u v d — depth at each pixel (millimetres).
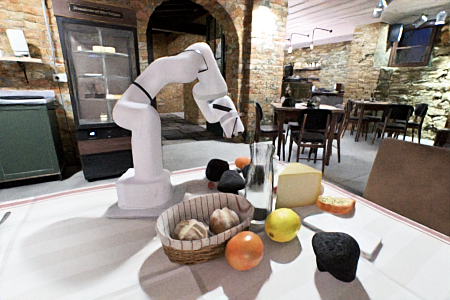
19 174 2216
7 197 2072
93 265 429
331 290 392
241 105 4023
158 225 448
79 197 673
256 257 400
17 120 2106
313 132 3192
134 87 661
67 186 2322
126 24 2197
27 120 2144
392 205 1136
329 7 4518
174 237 465
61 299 361
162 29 4229
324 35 6085
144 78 678
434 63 4666
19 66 2391
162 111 7899
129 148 2534
